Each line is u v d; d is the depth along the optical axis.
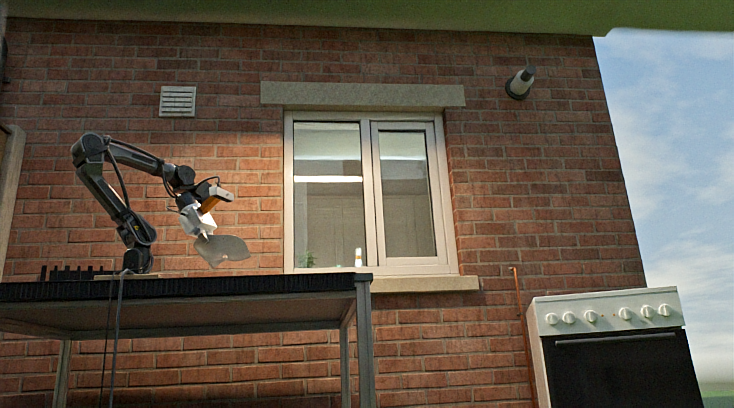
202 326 2.256
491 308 2.591
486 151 2.873
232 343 2.401
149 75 2.787
